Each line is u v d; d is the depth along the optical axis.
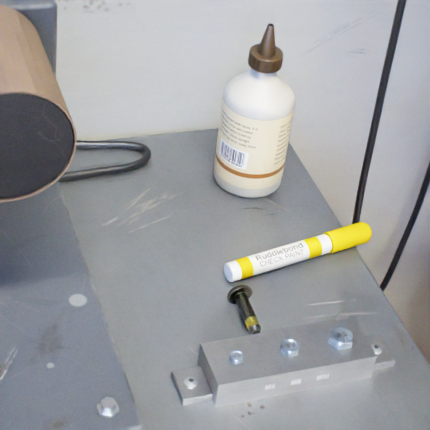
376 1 1.008
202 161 0.979
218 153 0.936
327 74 1.043
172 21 0.949
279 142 0.914
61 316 0.768
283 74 1.025
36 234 0.832
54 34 0.715
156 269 0.861
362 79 1.061
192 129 1.031
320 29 1.007
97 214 0.905
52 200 0.865
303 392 0.779
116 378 0.729
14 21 0.673
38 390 0.714
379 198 1.173
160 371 0.779
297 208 0.942
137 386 0.766
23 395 0.709
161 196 0.933
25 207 0.855
